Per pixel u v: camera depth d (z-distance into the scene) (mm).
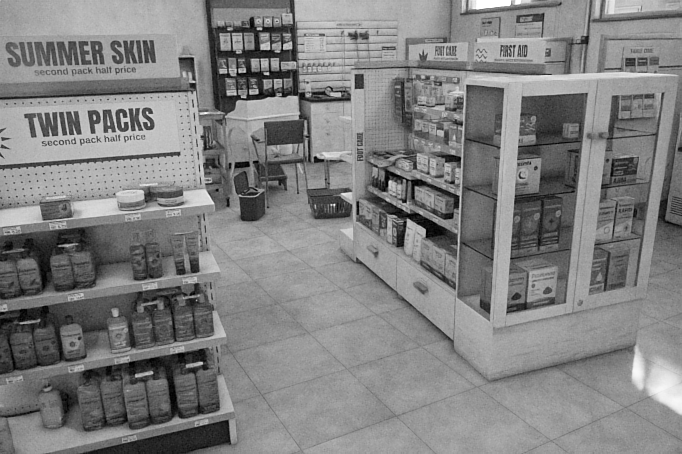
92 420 2198
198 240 2149
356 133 4037
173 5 7341
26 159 2078
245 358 3025
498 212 2531
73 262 2004
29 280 1968
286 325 3375
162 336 2187
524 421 2479
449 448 2322
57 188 2140
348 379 2816
